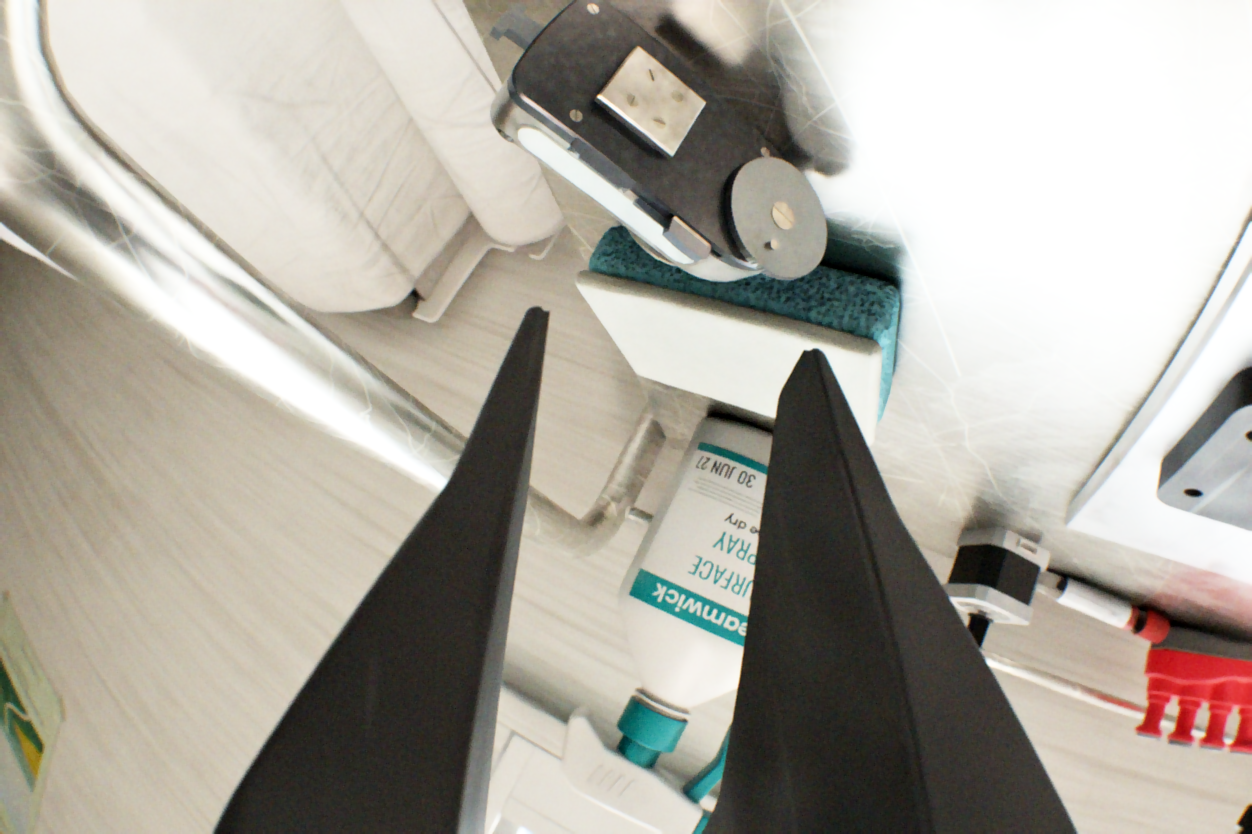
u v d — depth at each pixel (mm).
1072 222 103
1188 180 77
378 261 493
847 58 98
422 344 601
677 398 329
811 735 69
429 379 583
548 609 476
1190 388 108
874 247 145
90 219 74
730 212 120
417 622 50
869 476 71
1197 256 89
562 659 459
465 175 454
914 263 143
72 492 653
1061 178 96
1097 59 70
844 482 71
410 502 537
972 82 89
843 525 69
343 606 510
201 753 475
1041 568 272
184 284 96
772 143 129
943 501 282
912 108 101
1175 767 315
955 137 102
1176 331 108
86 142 69
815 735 68
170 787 464
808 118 117
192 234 96
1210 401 106
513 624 477
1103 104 77
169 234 90
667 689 280
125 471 638
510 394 69
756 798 82
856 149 119
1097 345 130
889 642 58
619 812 265
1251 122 59
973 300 143
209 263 101
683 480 309
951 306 150
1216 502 121
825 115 114
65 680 539
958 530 311
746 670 93
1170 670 257
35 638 575
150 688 513
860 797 56
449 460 203
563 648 462
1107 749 340
